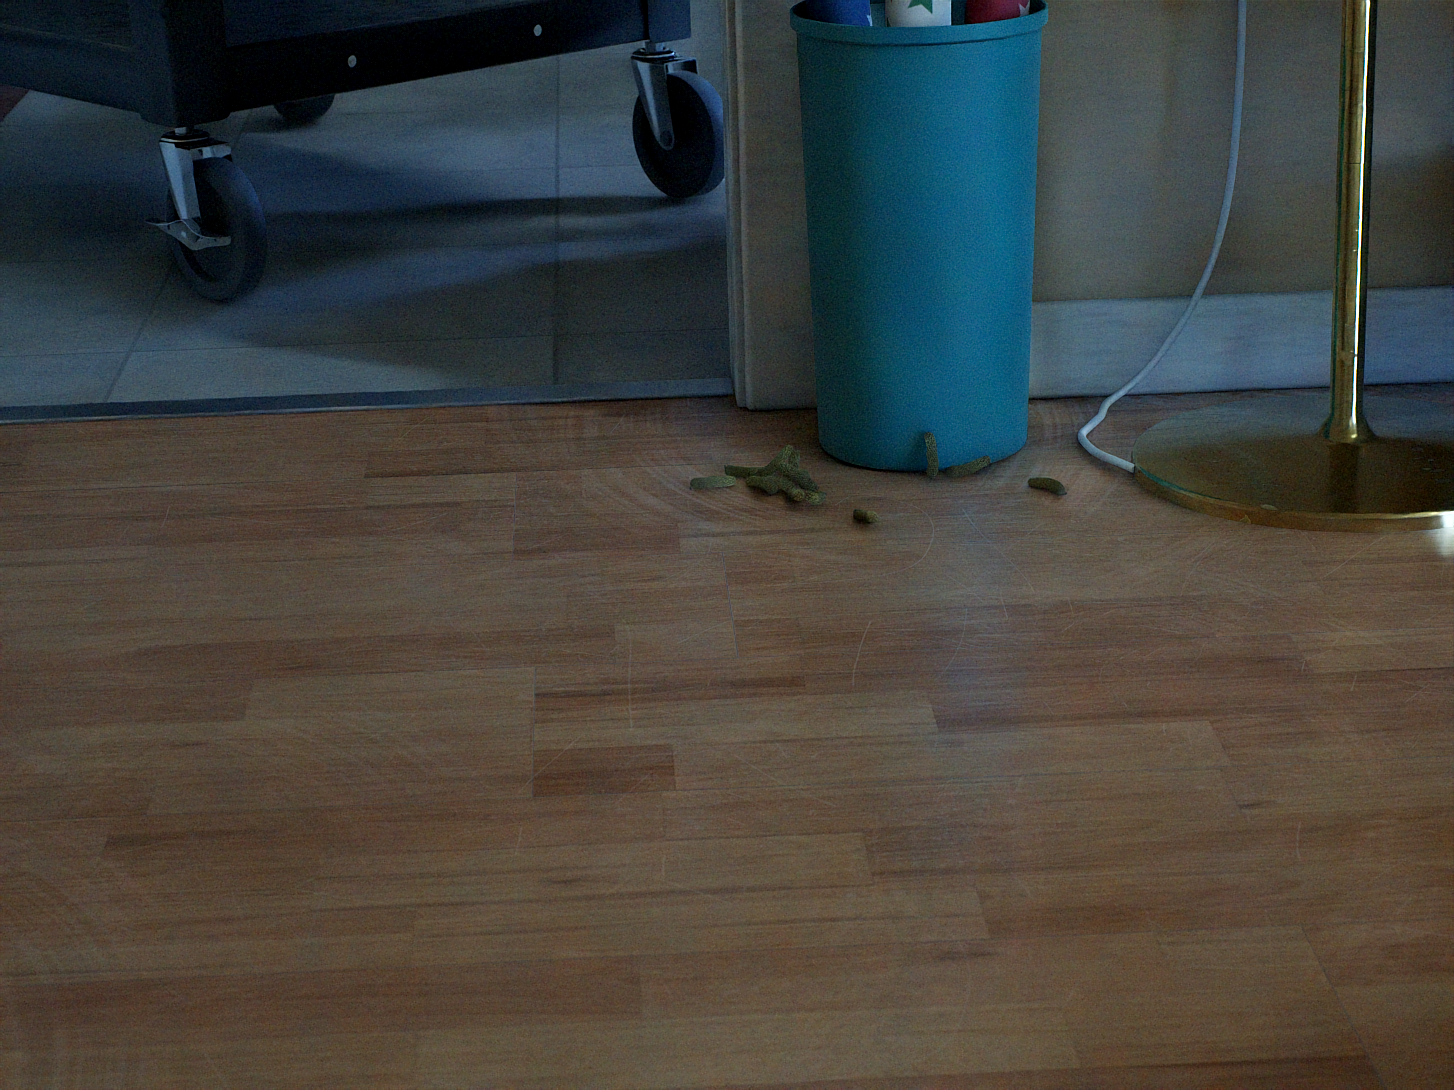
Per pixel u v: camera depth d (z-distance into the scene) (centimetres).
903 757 167.0
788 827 158.6
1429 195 229.7
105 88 269.6
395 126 339.8
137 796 164.9
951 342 211.7
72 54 272.2
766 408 230.4
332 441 226.3
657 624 187.7
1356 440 210.9
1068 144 227.2
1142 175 228.2
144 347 253.2
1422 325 231.0
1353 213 207.1
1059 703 173.7
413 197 304.9
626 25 293.1
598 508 209.6
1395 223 230.2
